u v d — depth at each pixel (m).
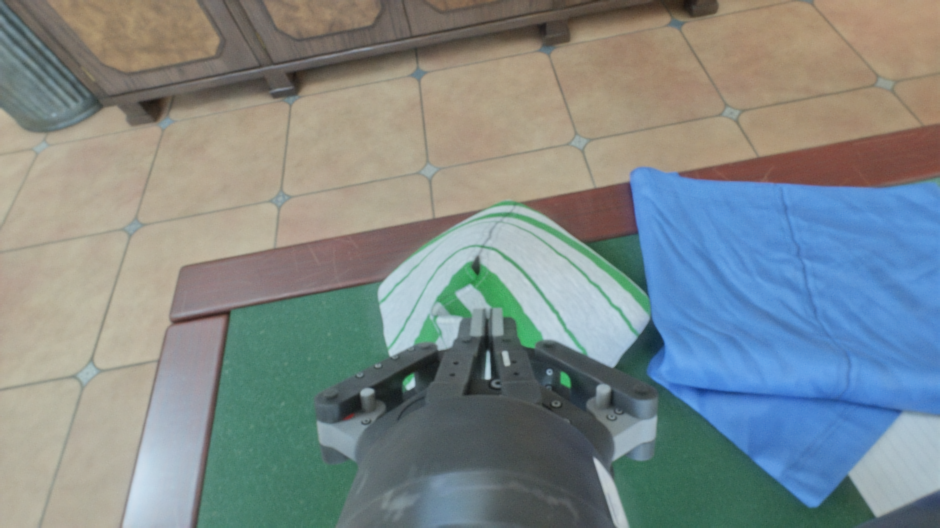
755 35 1.587
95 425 1.128
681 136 1.393
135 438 1.101
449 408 0.123
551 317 0.294
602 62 1.602
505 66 1.648
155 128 1.685
